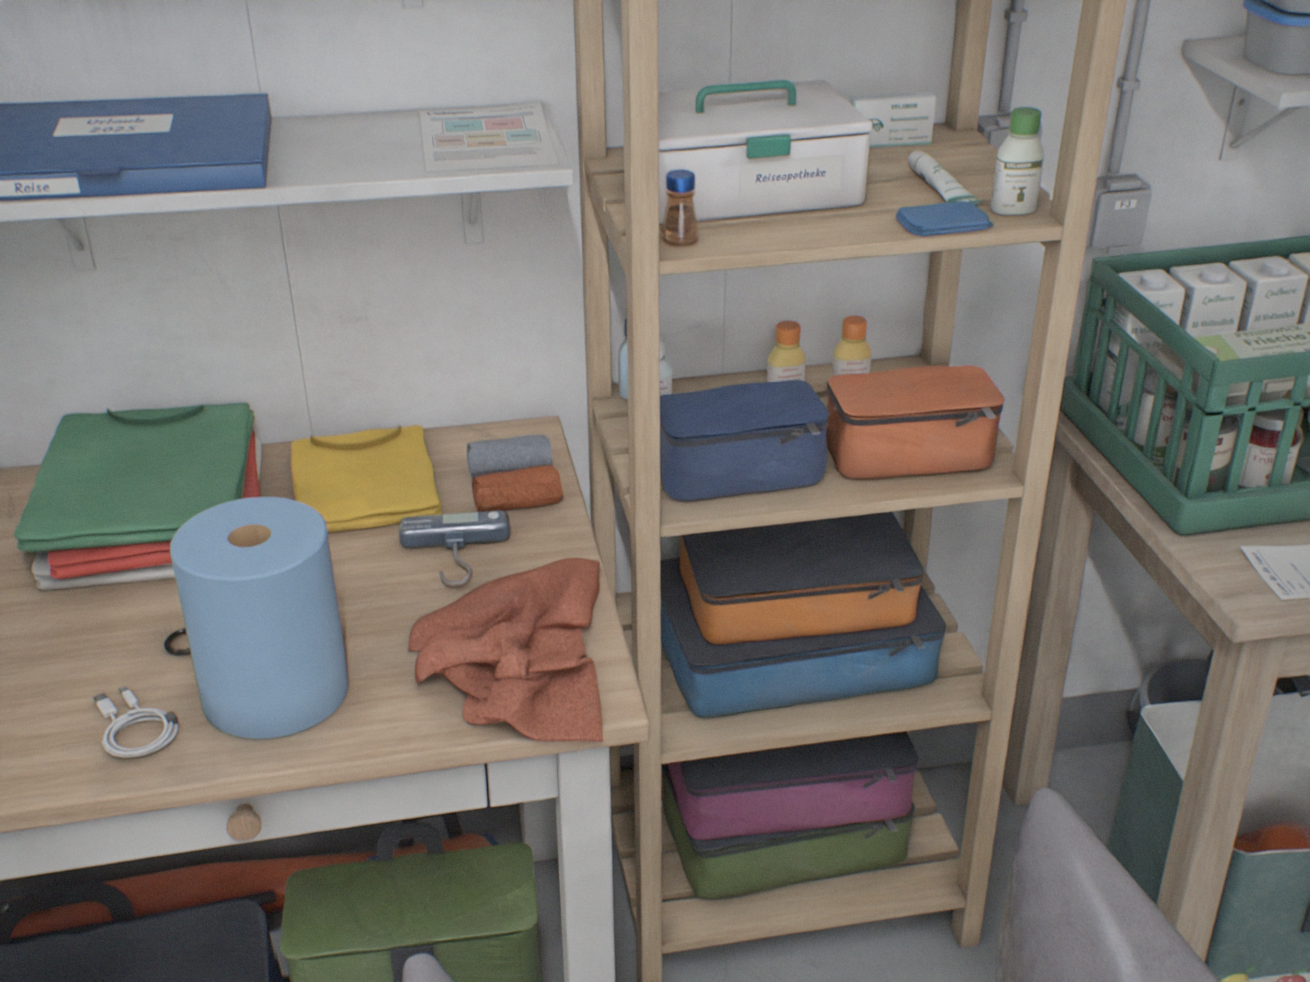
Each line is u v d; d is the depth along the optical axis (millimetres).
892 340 2204
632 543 1856
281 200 1670
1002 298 2203
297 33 1825
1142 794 2278
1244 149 2154
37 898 2178
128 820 1566
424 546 1856
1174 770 2174
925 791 2477
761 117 1741
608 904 1754
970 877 2255
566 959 1811
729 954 2323
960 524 2404
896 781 2222
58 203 1628
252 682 1523
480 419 2141
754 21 1922
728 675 2037
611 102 1940
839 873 2307
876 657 2079
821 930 2362
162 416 1991
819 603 2032
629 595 2323
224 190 1657
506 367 2106
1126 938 1425
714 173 1711
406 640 1702
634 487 1791
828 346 2188
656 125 1561
